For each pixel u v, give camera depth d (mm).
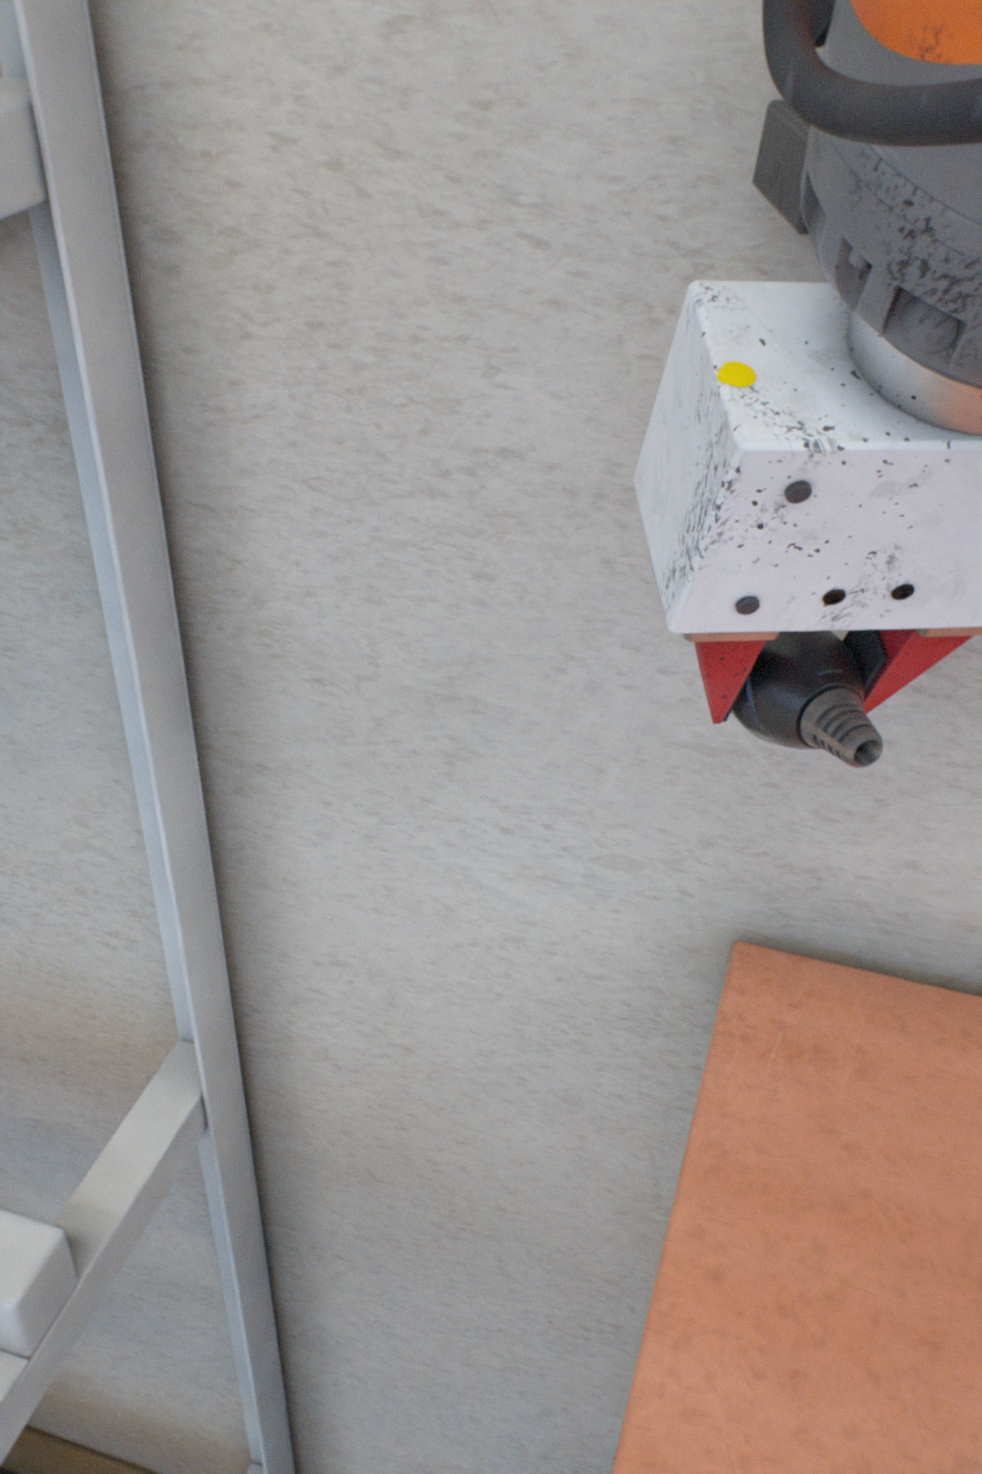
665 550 330
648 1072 627
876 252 242
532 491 471
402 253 437
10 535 562
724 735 504
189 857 593
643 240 410
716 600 320
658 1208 684
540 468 465
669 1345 397
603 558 477
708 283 304
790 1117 468
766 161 354
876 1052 494
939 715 471
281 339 469
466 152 412
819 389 288
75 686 601
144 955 700
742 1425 378
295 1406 944
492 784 555
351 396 473
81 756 627
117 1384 1019
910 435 283
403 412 470
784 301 304
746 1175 448
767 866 534
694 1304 408
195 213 452
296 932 650
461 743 548
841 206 246
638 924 575
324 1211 787
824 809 509
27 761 641
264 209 443
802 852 524
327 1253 813
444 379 457
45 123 399
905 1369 393
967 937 522
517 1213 726
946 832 498
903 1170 451
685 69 380
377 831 593
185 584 546
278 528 515
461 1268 775
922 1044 498
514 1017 635
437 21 393
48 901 700
